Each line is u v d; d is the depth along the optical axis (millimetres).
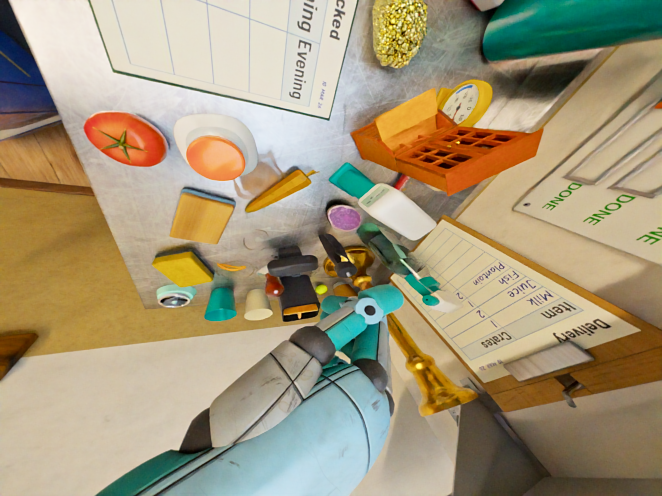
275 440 75
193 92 225
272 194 316
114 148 209
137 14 175
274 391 86
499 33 236
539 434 290
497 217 350
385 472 363
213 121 152
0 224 635
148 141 214
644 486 204
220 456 71
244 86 227
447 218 386
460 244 361
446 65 269
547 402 257
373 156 293
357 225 411
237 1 184
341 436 82
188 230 319
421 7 200
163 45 191
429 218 271
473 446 291
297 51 217
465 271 351
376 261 567
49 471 282
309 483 73
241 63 213
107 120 195
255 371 95
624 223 229
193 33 191
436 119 250
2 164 806
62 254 595
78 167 875
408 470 372
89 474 288
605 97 253
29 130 659
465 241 354
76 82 199
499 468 276
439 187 206
